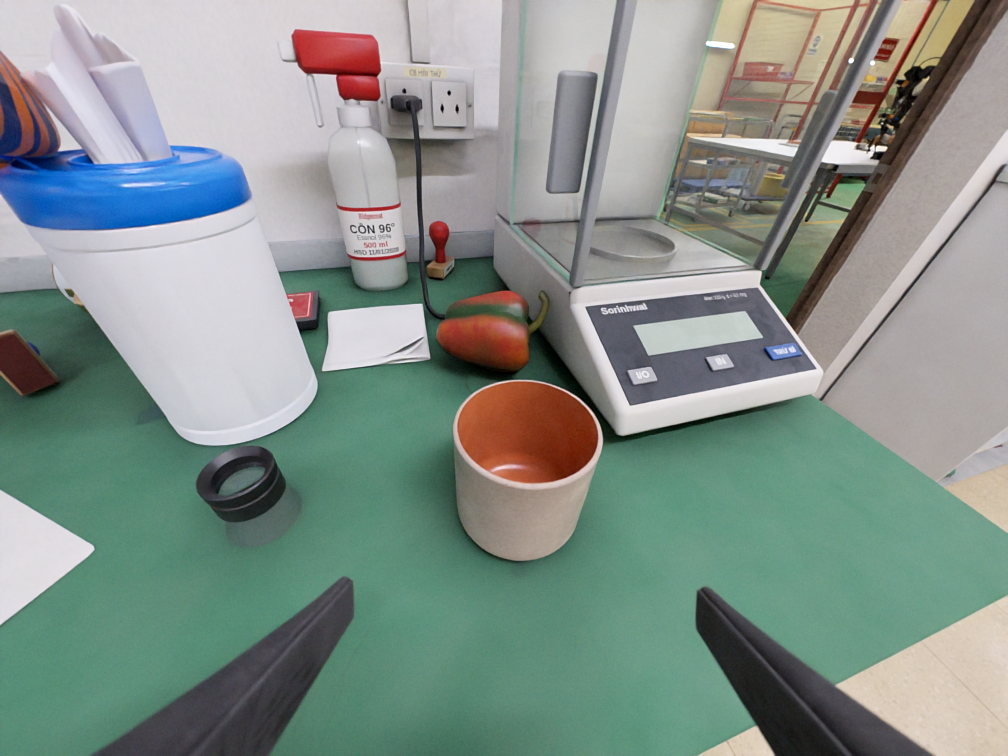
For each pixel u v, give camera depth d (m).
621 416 0.269
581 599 0.205
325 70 0.358
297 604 0.197
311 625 0.090
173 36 0.382
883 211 1.029
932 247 0.987
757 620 0.200
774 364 0.311
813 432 0.315
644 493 0.261
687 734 0.163
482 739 0.159
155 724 0.061
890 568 0.225
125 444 0.275
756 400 0.305
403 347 0.379
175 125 0.424
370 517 0.238
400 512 0.241
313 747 0.154
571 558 0.222
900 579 0.220
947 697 0.798
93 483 0.248
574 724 0.164
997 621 0.922
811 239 3.465
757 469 0.281
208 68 0.404
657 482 0.268
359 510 0.241
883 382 1.154
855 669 0.184
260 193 0.488
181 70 0.399
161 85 0.401
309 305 0.425
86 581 0.200
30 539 0.216
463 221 0.587
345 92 0.372
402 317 0.398
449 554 0.221
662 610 0.202
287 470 0.263
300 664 0.085
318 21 0.406
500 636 0.189
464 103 0.457
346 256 0.539
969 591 0.215
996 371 0.926
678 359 0.297
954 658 0.856
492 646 0.186
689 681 0.177
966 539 0.242
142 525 0.227
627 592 0.208
